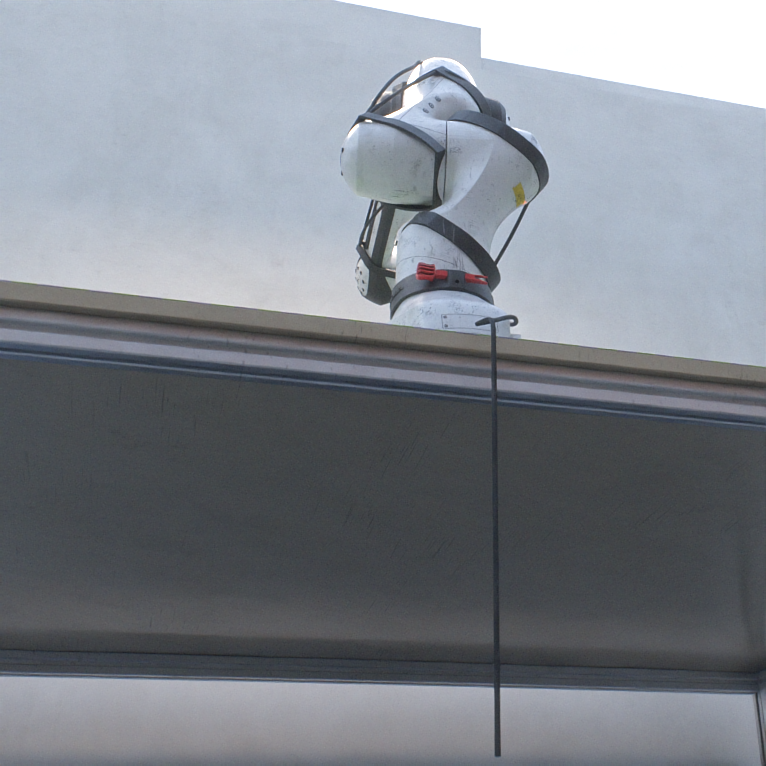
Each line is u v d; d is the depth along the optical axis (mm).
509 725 2405
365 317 2786
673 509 1637
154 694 2234
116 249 2679
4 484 1452
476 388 1208
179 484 1479
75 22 2964
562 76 3552
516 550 1753
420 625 2065
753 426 1319
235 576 1792
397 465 1461
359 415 1335
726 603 2037
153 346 1122
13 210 2651
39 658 2073
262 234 2816
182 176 2830
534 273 3001
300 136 2996
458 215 1436
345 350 1182
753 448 1468
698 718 2535
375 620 2026
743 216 3323
